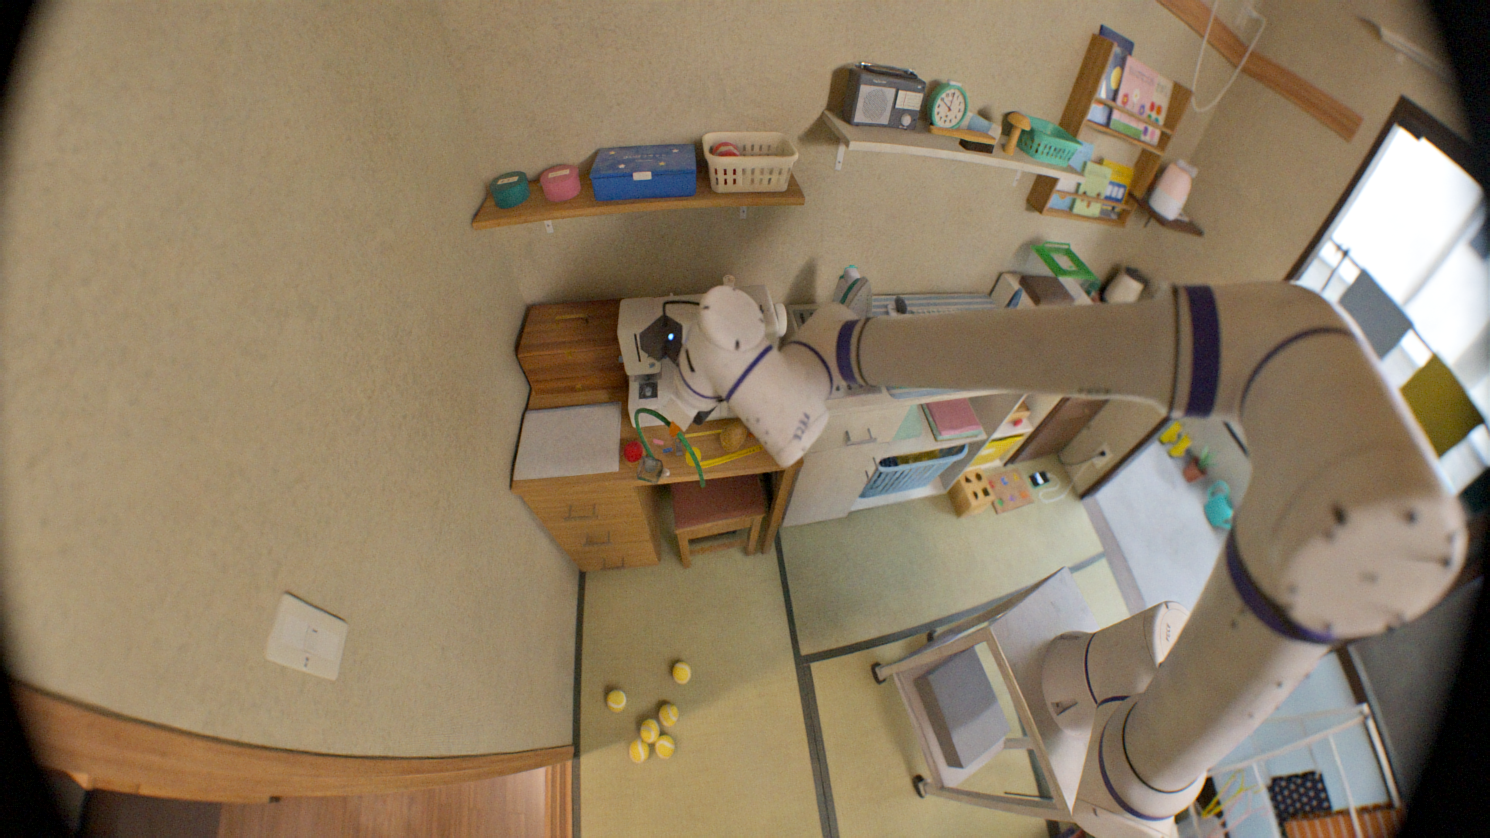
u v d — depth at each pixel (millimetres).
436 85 631
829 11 725
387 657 440
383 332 521
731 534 1591
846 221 1106
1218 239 920
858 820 988
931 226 1147
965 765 848
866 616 1402
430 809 886
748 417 521
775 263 1179
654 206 823
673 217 1029
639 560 1390
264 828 636
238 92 227
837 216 1091
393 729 411
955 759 880
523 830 912
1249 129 715
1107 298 1342
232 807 620
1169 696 237
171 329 183
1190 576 1368
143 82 120
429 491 618
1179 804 233
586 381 1089
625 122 841
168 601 153
